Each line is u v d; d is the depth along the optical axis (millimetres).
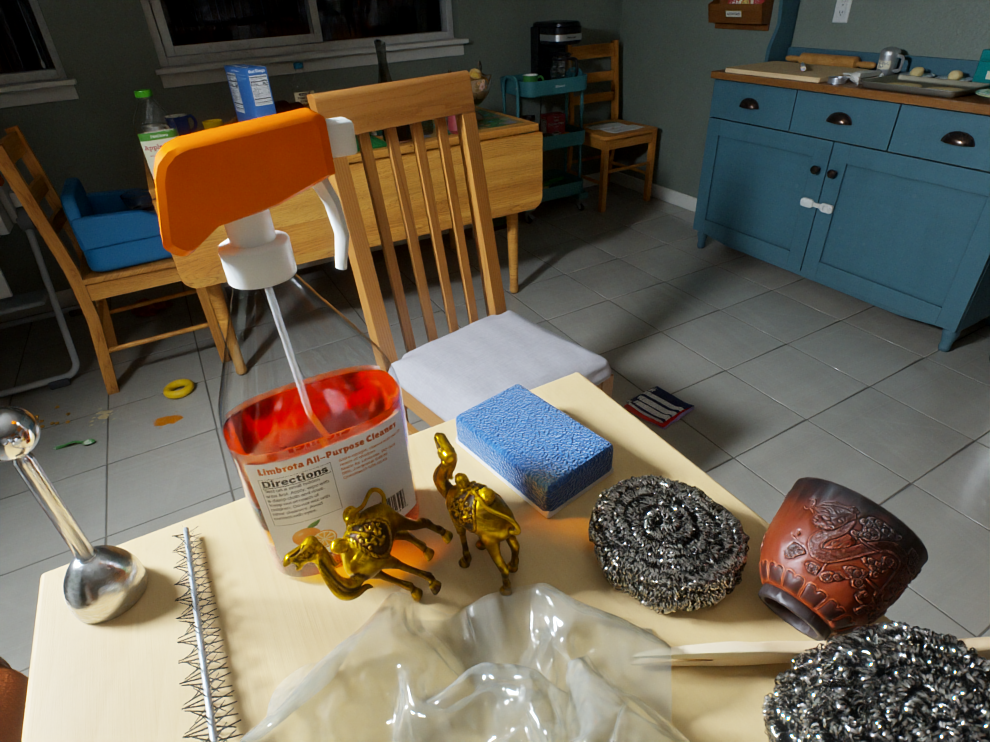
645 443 468
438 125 1355
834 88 2142
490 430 444
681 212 3503
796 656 300
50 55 2407
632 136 3413
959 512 1508
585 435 434
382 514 341
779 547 318
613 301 2582
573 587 360
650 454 457
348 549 324
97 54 2426
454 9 3091
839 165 2229
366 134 1250
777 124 2403
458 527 355
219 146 247
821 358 2134
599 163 3985
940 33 2165
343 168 1226
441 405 1259
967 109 1803
